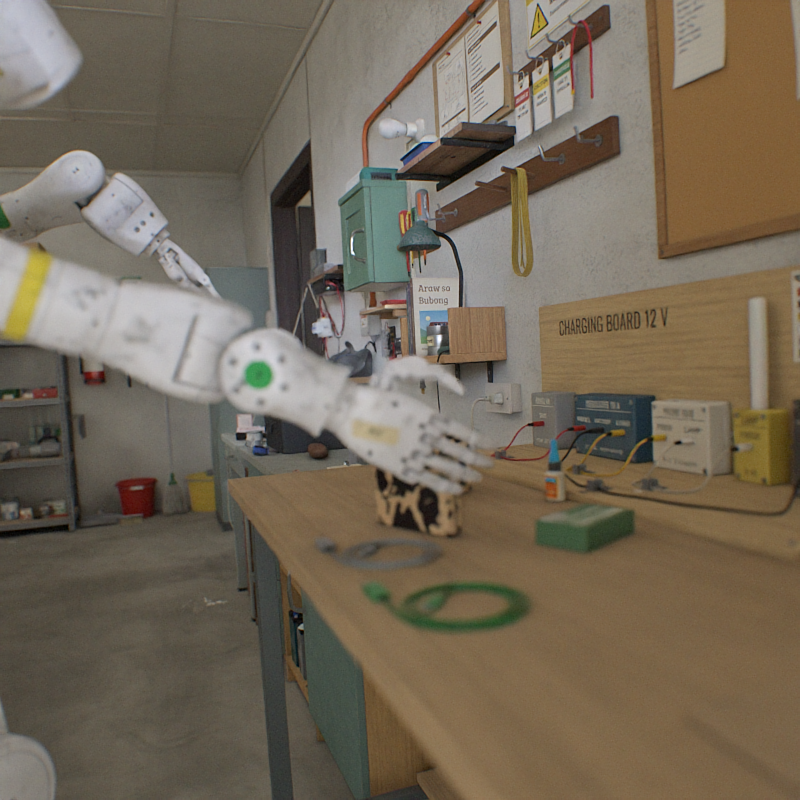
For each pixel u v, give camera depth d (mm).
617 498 876
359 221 2223
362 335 2576
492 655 462
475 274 1801
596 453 1230
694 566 623
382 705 1432
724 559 638
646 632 484
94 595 3282
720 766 320
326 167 3065
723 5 974
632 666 432
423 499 796
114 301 608
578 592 575
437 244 1632
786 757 317
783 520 717
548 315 1424
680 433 1030
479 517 867
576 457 1237
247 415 3176
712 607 522
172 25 2980
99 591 3342
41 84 644
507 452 1349
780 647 443
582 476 1046
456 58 1781
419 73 2042
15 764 780
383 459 703
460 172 1830
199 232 5326
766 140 930
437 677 434
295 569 719
